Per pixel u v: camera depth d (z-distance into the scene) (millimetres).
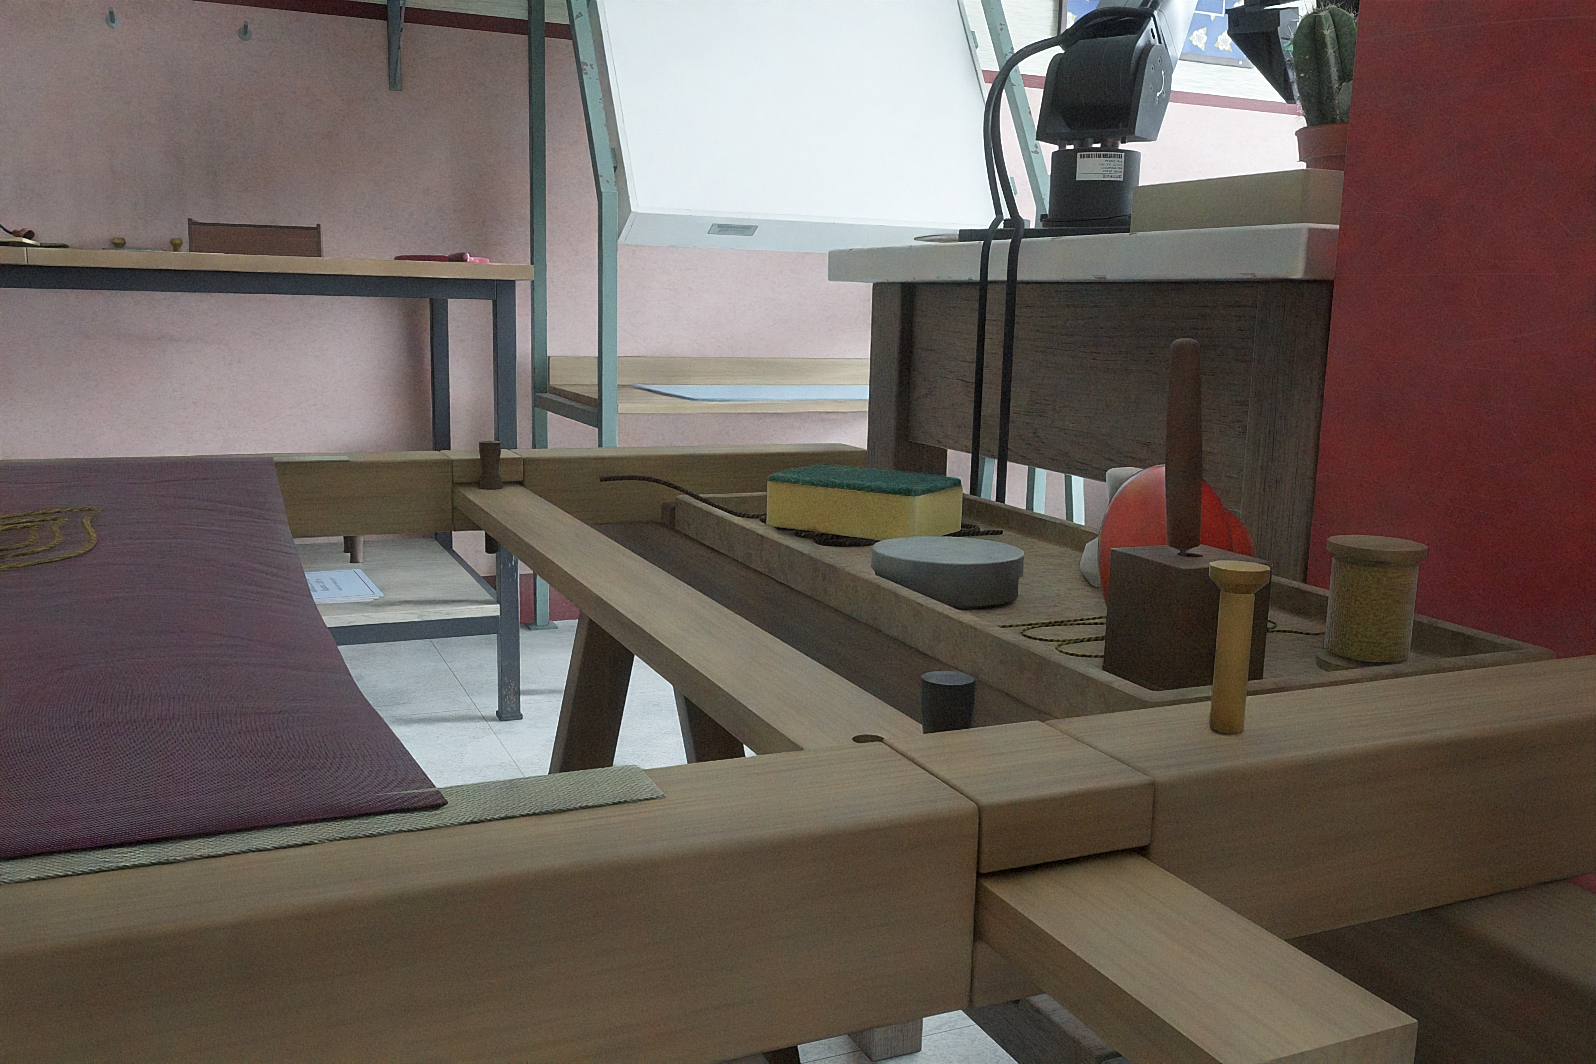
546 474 846
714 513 788
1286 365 752
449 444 2783
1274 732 325
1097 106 976
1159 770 296
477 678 2524
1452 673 384
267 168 2600
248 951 219
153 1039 215
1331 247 704
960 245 1004
